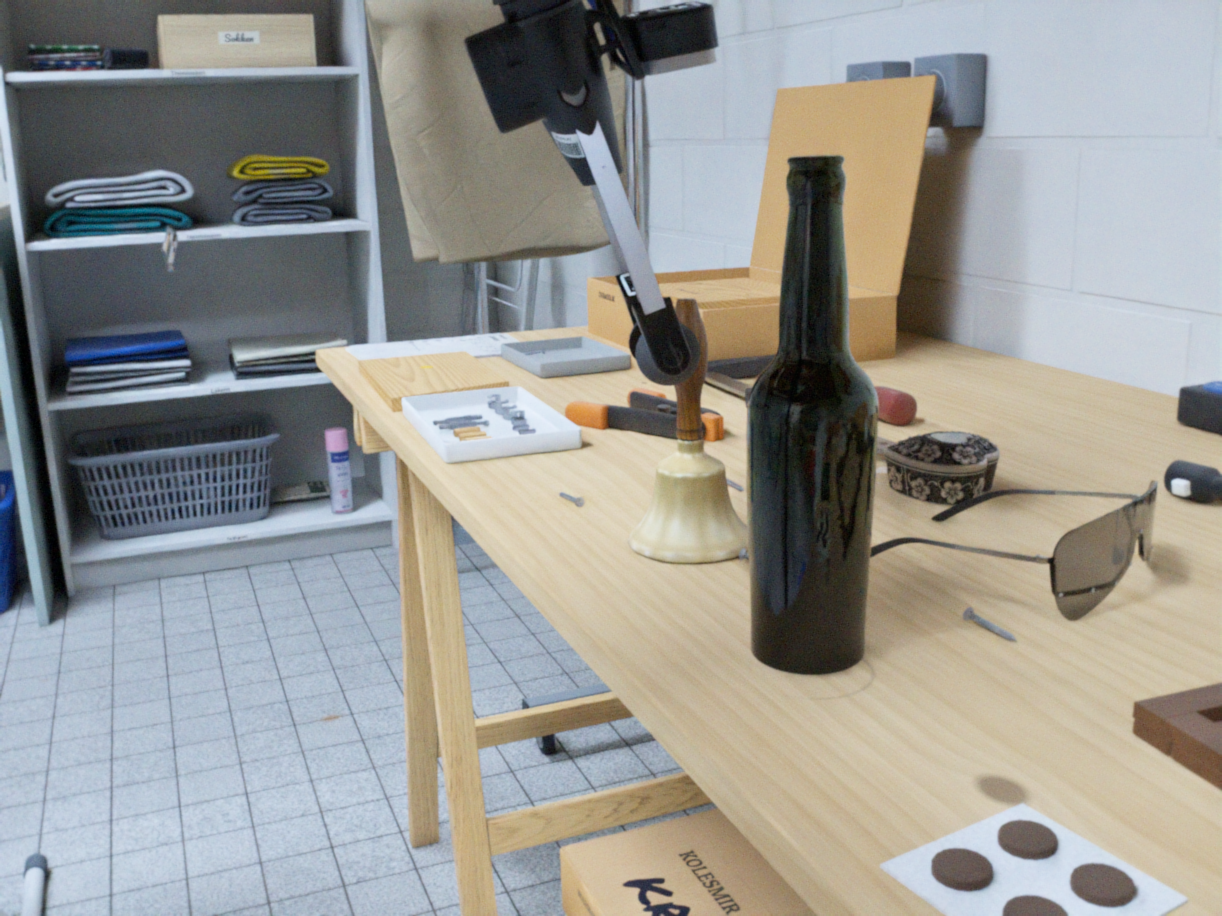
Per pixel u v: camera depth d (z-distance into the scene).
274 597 2.721
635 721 2.105
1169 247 1.158
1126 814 0.456
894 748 0.512
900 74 1.501
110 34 2.842
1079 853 0.429
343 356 1.489
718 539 0.746
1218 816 0.451
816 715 0.544
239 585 2.800
